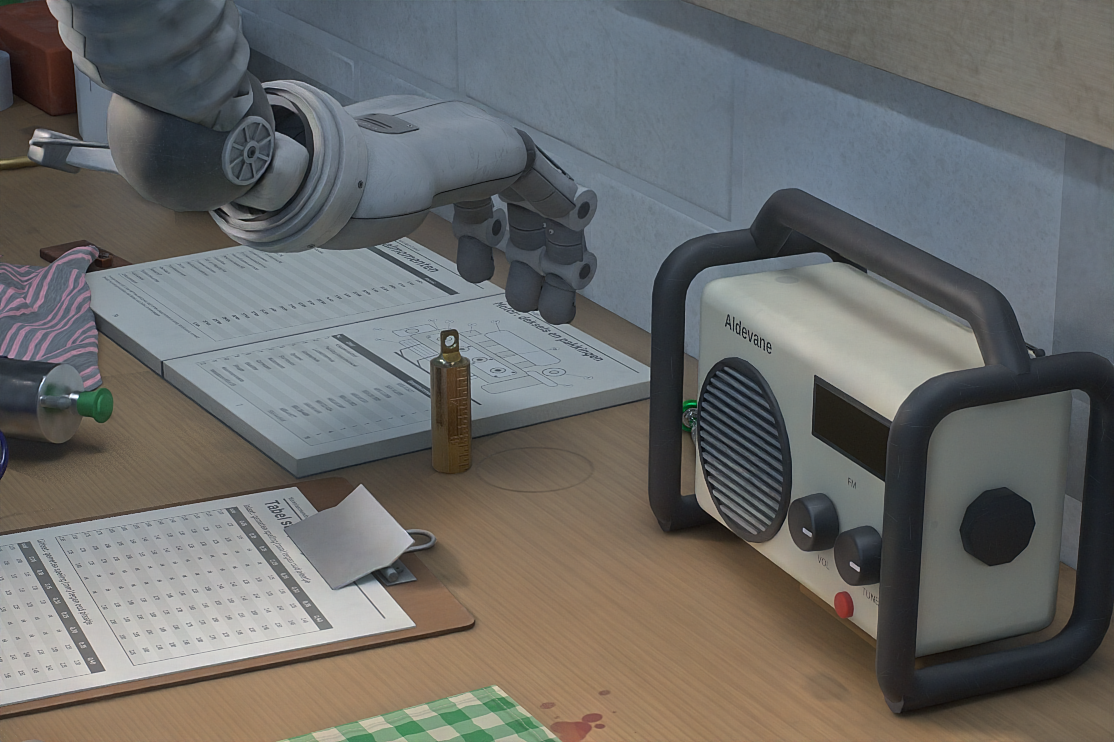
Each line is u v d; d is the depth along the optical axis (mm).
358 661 1363
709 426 1461
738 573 1463
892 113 1553
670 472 1494
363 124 1395
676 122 1775
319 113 1323
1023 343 1271
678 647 1376
